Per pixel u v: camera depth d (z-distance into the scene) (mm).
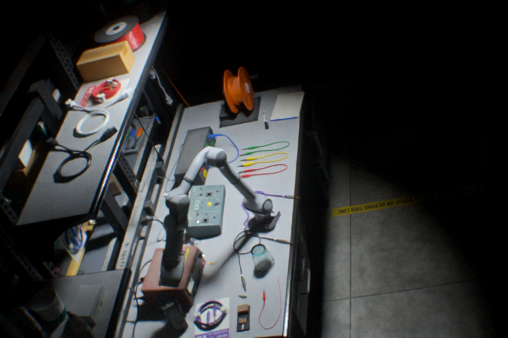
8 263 2133
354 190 3973
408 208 3734
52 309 2017
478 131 4005
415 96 4437
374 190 3921
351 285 3469
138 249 2925
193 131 3329
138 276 2840
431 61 4668
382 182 3948
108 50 2643
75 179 2214
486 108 4133
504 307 3073
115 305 2044
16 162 2573
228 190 3080
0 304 2181
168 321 2613
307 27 5519
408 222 3660
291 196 2902
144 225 3031
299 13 5750
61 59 2586
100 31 2810
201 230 2873
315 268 3629
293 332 2829
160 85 3400
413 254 3488
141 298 2694
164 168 3179
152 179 3107
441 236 3514
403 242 3568
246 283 2637
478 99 4219
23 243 2188
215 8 5946
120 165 2928
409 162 3999
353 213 3840
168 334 2564
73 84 2648
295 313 2759
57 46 2571
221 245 2834
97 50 2679
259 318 2487
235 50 5602
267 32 5662
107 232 3124
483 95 4232
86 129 2428
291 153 3134
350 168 4122
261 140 3275
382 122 4346
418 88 4490
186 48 5901
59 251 3132
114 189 3280
